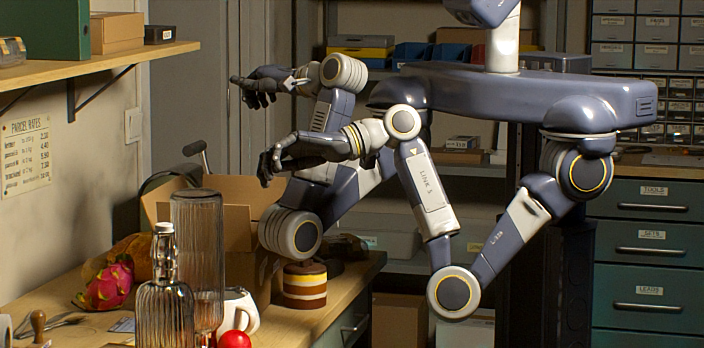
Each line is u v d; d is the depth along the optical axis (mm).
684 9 4296
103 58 2429
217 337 2278
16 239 2632
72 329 2398
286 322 2454
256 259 2448
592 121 2168
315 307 2542
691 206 3993
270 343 2324
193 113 4207
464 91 2385
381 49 4421
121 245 2745
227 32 4178
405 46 4487
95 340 2333
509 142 2526
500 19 2282
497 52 2359
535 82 2295
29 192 2676
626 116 2220
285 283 2549
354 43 4437
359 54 4441
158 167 4280
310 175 2361
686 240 4014
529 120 2301
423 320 4612
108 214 3057
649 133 4539
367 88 4755
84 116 2907
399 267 4407
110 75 3031
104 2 2980
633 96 2223
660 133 4531
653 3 4315
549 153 2226
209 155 4212
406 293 4663
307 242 2352
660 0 4309
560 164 2185
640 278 4065
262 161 2208
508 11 2284
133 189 3192
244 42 4151
